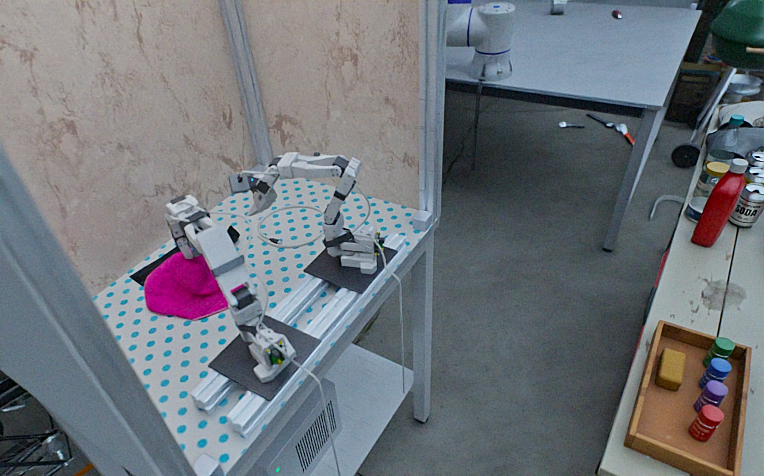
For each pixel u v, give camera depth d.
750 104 1.808
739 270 1.329
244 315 0.914
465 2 2.215
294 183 1.517
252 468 1.377
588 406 1.893
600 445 1.776
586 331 2.154
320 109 1.334
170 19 1.166
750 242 1.403
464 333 2.214
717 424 0.953
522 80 2.299
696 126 3.155
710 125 1.887
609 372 1.993
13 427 2.088
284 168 1.006
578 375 1.997
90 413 0.717
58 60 0.992
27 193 0.444
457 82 2.364
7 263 0.455
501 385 1.999
